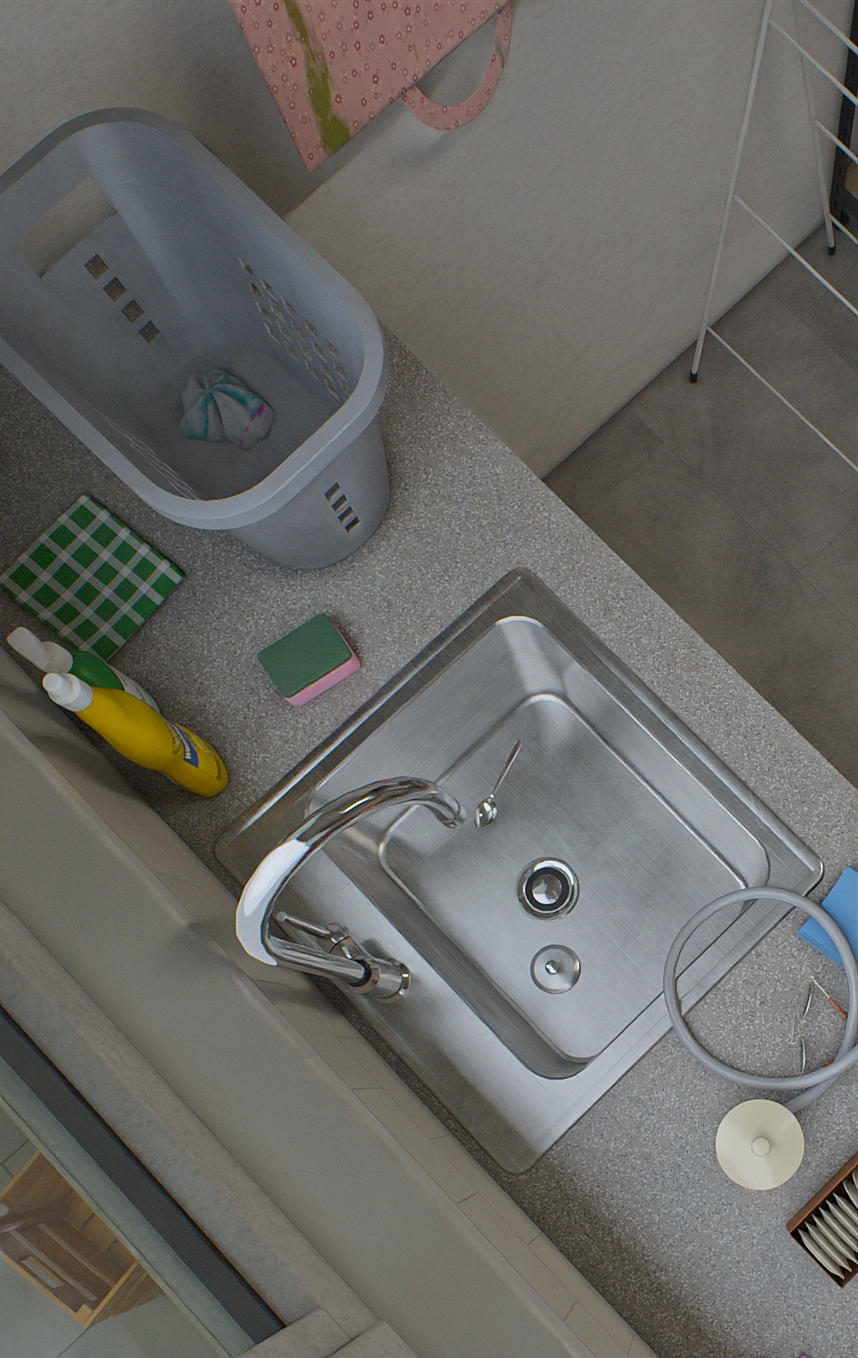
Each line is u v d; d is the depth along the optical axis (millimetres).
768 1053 961
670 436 2026
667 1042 962
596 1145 949
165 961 698
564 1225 940
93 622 1005
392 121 1225
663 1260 936
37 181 864
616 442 2024
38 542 1011
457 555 1025
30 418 1043
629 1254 936
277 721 1002
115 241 934
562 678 1114
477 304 1537
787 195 1925
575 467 2017
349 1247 673
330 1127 684
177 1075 688
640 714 1001
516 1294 670
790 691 1957
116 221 924
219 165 856
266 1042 691
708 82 1563
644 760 1101
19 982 646
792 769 997
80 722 1002
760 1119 882
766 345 2052
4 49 896
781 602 1981
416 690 1004
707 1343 926
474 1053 958
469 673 1046
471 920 1149
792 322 2059
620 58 1407
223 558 1024
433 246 1400
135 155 886
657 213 1689
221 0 1000
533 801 1167
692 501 2008
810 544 1997
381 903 999
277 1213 666
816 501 2009
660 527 2001
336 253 1297
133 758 864
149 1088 658
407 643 1013
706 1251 937
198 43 1013
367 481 943
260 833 985
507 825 1163
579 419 1954
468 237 1433
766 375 2044
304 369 1012
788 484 2013
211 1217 627
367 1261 672
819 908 946
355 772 1023
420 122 1253
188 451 1035
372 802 644
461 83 1256
